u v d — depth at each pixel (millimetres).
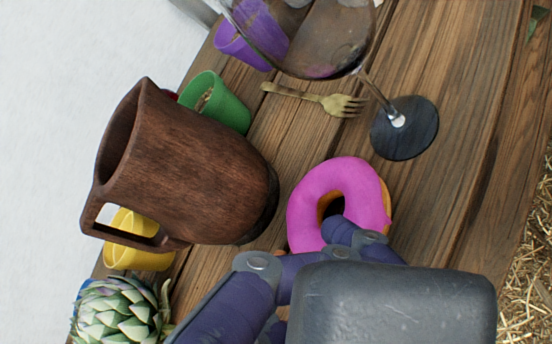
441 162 268
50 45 556
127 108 320
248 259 138
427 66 312
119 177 258
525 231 842
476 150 251
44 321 642
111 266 432
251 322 108
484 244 708
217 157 305
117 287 337
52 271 643
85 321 307
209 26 720
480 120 257
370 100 344
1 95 516
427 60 315
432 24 326
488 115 254
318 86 405
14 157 557
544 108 712
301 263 141
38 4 522
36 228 608
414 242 259
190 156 288
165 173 276
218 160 305
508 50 259
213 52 650
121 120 328
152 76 710
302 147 383
